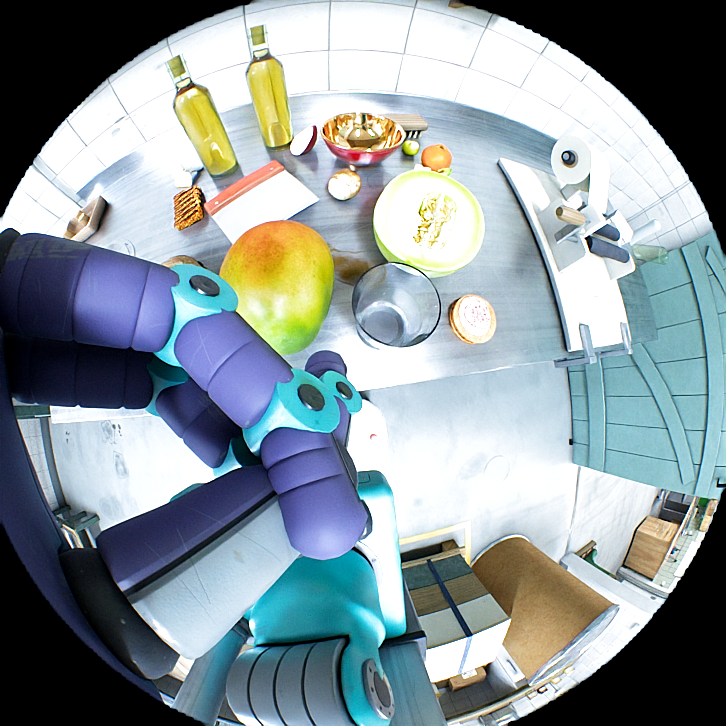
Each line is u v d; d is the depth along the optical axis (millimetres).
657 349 582
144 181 305
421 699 98
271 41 135
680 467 376
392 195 250
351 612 133
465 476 1163
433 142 349
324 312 242
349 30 134
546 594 602
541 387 1232
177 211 289
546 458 1204
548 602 553
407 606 282
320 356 78
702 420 280
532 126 332
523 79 185
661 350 557
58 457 958
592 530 1196
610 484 1235
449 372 312
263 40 95
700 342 300
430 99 303
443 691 780
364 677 71
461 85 265
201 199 308
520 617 588
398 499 1133
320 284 222
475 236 253
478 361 316
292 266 198
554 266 324
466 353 316
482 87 255
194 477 1070
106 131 154
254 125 329
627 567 1090
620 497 1238
